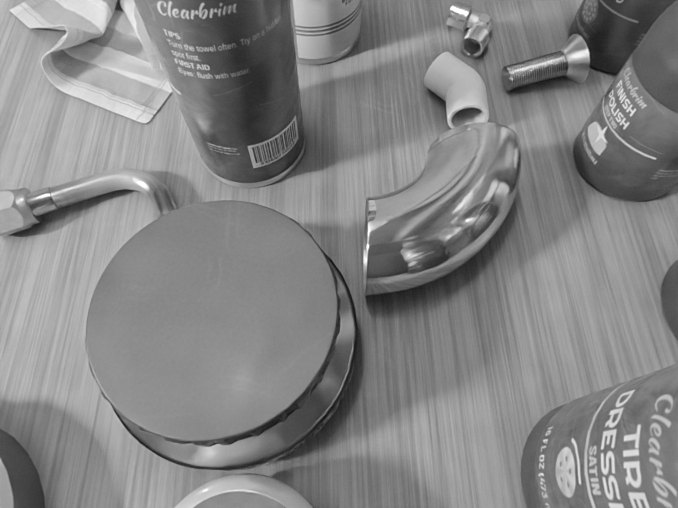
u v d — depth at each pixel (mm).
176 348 191
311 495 224
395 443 233
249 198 293
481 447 232
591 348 251
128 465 230
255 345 192
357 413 239
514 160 250
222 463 203
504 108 320
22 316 262
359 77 333
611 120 258
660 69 221
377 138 311
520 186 294
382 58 341
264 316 197
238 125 244
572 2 363
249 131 249
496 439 233
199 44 198
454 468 228
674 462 120
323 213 288
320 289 201
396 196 237
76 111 323
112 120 320
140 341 193
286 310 198
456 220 230
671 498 120
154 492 225
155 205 278
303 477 227
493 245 277
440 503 222
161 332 194
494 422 236
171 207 277
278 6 203
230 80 217
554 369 247
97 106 325
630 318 258
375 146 308
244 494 190
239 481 195
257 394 183
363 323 258
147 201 293
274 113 248
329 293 201
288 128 267
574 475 170
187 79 219
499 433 234
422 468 228
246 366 188
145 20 201
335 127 315
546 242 278
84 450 233
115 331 195
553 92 326
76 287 269
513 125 314
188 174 301
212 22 189
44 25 355
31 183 299
